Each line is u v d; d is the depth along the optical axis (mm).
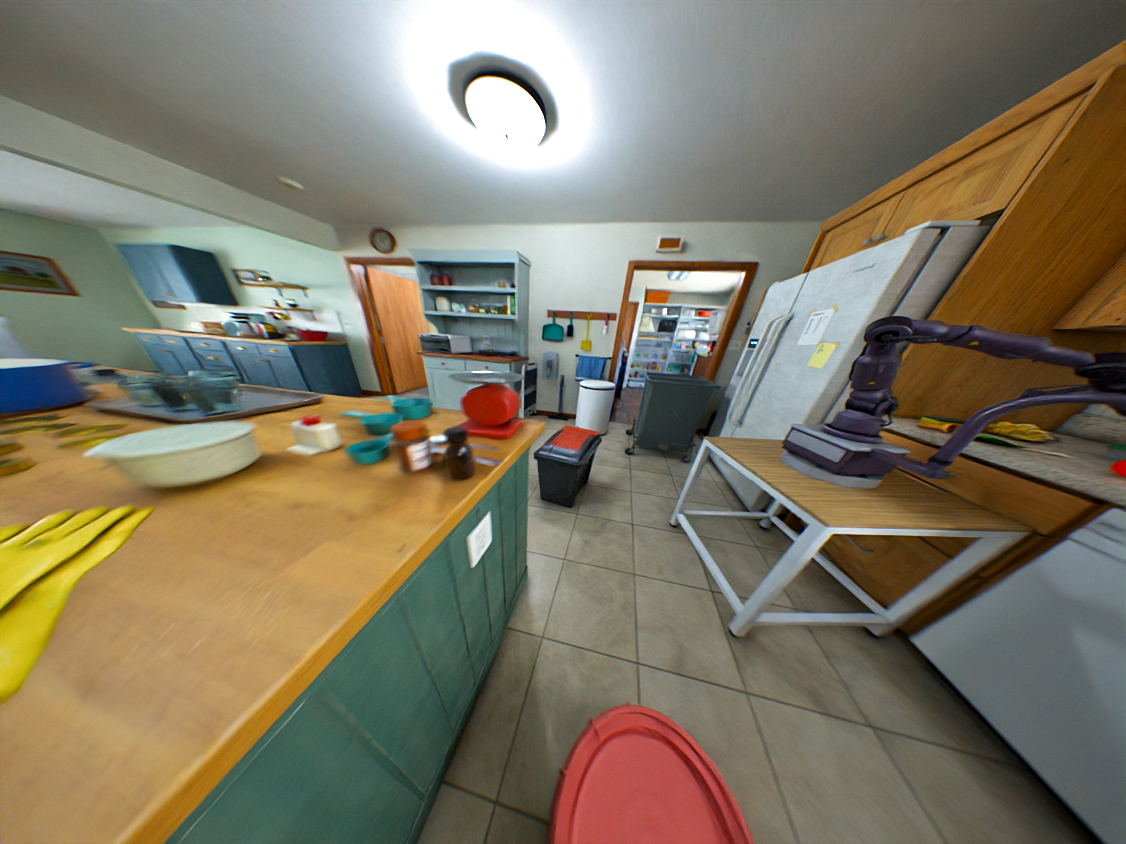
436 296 2539
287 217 2186
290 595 206
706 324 4481
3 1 809
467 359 2445
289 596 205
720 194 1575
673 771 444
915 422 924
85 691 147
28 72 1052
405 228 2395
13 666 154
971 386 908
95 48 937
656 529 1272
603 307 2355
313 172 1625
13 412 491
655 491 1599
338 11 777
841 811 518
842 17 715
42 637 169
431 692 408
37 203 2425
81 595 196
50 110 1250
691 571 1047
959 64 809
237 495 316
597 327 2445
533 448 2097
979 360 872
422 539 269
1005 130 771
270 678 157
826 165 1276
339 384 3118
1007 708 574
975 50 770
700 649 779
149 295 3012
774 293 1541
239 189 1905
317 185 1777
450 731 525
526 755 561
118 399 576
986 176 797
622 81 930
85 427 466
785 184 1441
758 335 1633
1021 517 617
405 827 409
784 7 702
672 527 1293
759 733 616
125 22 845
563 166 1412
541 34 802
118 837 107
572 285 2325
